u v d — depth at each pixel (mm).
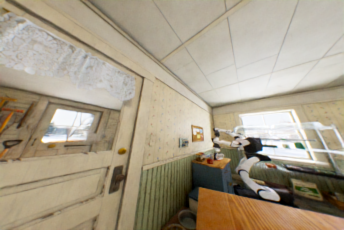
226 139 2492
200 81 1615
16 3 434
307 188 1384
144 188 748
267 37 882
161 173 910
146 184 767
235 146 1337
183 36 895
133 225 629
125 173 671
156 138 955
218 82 1628
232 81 1587
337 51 999
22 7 447
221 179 1095
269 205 315
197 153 1442
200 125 1972
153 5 687
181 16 746
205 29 826
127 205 623
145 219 708
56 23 516
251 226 238
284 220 259
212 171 1177
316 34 844
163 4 681
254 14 721
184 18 758
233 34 865
